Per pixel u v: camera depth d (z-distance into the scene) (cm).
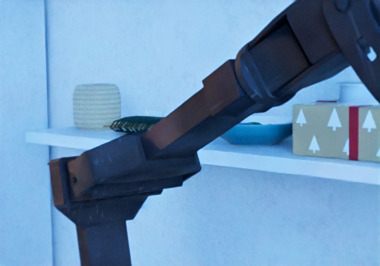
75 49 146.6
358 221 108.8
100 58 142.1
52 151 153.9
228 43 121.7
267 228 119.7
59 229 154.5
